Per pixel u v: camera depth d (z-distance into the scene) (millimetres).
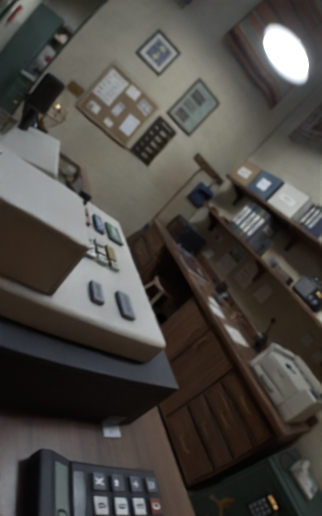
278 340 1868
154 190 2890
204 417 1451
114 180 2685
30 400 285
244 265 2392
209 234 2893
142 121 2412
